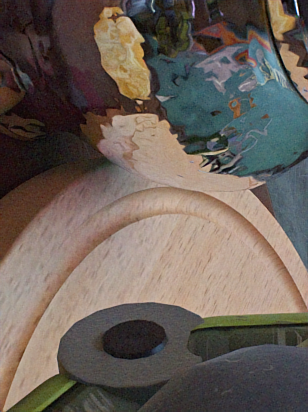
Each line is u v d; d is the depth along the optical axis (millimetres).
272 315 108
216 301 347
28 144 308
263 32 239
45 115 283
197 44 236
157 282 321
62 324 285
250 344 103
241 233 370
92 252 298
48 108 276
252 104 245
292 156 267
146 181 321
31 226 279
